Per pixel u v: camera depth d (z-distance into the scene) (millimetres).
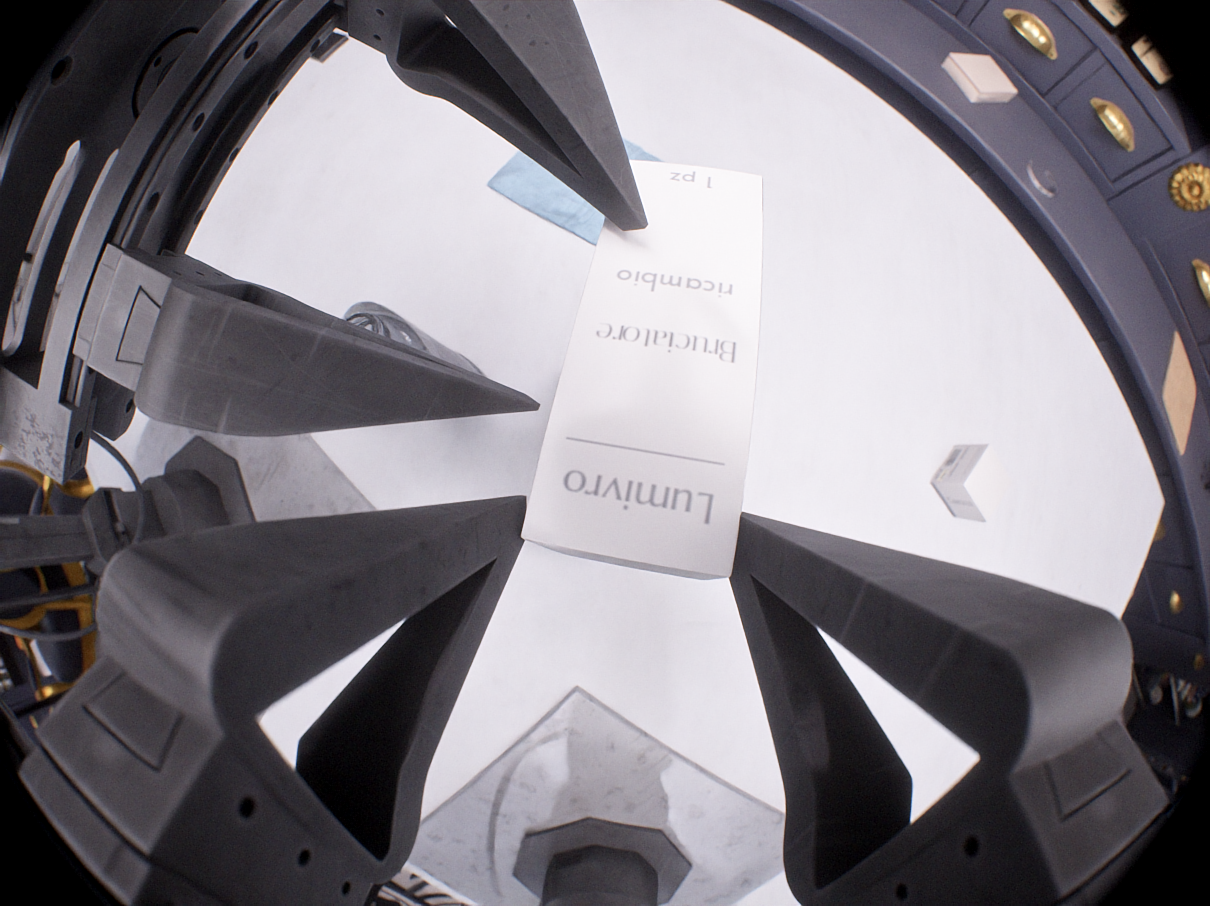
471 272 427
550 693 414
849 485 408
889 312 410
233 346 50
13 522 140
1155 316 353
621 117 426
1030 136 371
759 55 423
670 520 88
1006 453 400
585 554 96
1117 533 384
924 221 410
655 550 87
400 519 59
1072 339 397
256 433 58
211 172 58
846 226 414
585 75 67
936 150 411
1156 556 506
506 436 421
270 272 438
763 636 70
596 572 415
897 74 392
